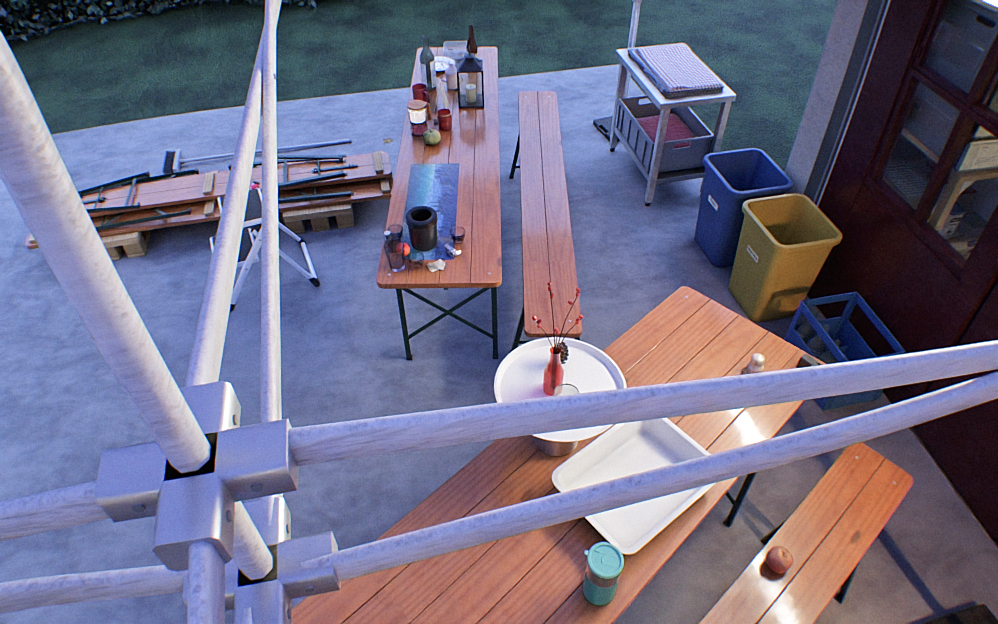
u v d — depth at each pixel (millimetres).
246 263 3470
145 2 6786
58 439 2995
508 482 1969
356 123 5038
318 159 4189
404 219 2900
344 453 571
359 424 561
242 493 535
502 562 1797
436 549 688
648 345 2356
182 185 4042
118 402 3154
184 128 5016
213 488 507
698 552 2607
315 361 3332
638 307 3589
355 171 4136
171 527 483
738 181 3820
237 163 936
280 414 820
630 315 3546
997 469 2529
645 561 1795
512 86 5449
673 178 4132
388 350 3380
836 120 3176
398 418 570
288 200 3976
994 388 729
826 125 3256
